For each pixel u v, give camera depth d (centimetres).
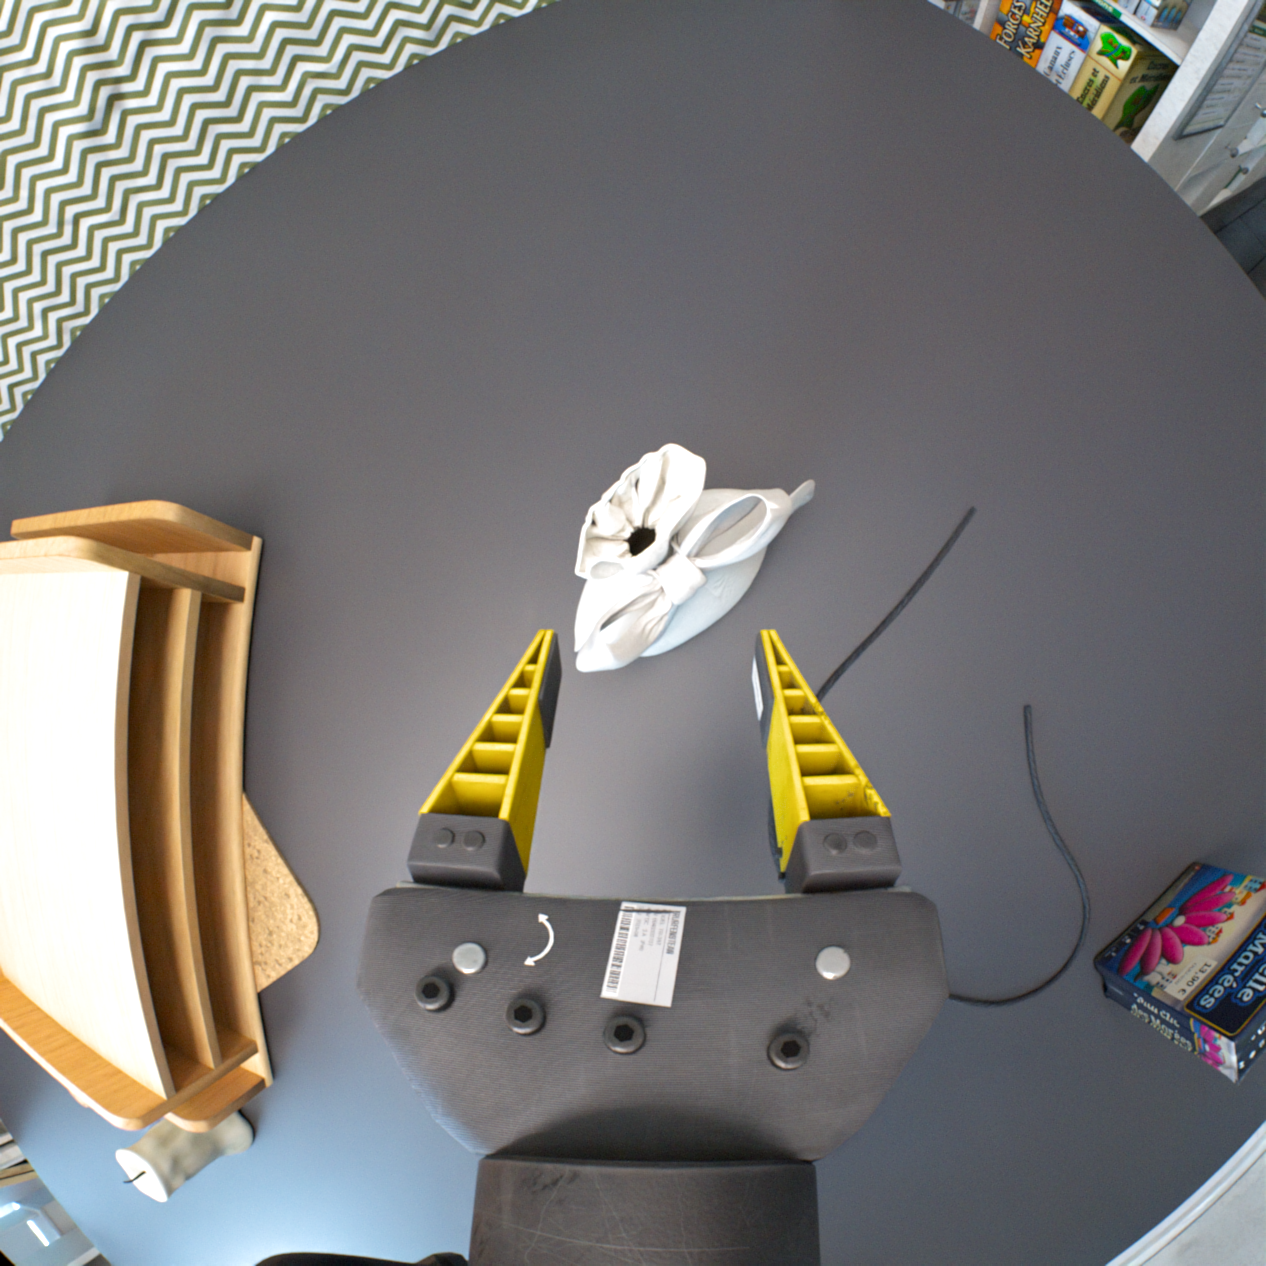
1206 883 22.9
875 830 11.1
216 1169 27.6
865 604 29.8
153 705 26.1
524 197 35.1
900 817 28.2
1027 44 55.2
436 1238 26.1
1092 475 29.5
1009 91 34.1
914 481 30.3
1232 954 16.8
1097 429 29.8
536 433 32.4
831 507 30.5
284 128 38.1
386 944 9.1
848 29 36.2
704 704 29.8
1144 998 20.1
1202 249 30.7
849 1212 24.6
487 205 35.3
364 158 37.6
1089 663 28.2
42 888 20.6
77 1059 17.5
